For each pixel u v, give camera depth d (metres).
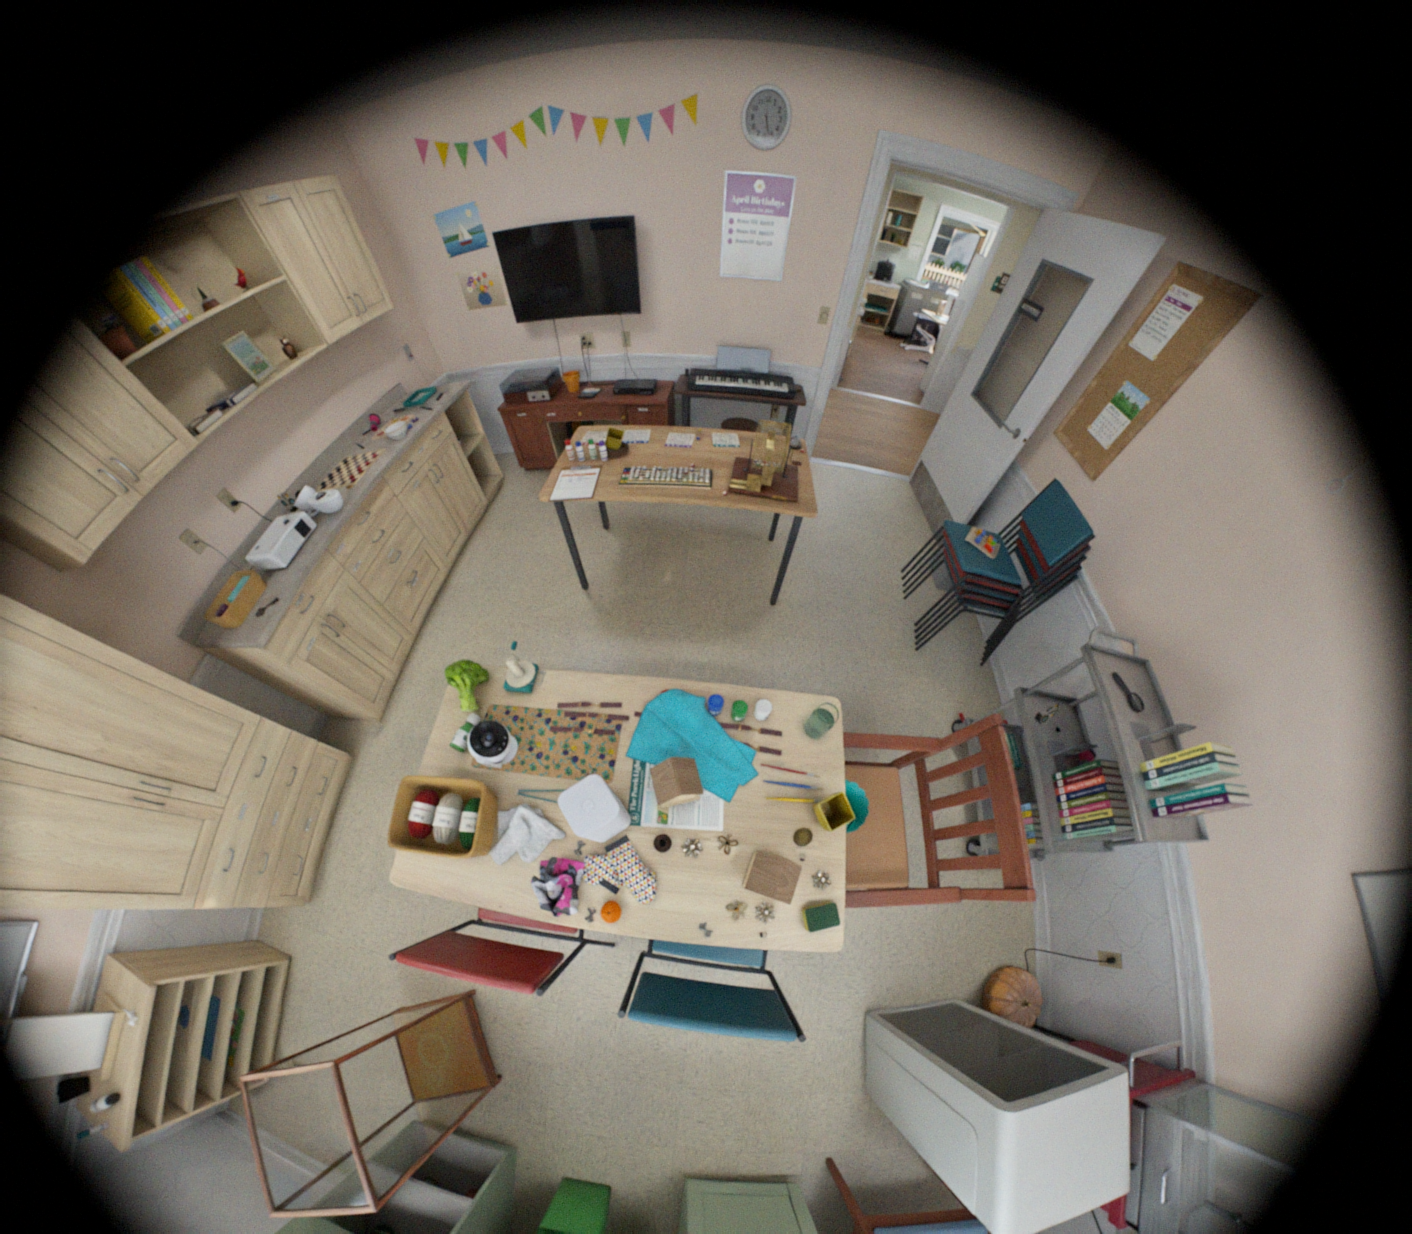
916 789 1.793
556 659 2.060
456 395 1.818
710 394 2.113
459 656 2.077
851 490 2.716
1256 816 0.656
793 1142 1.208
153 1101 0.661
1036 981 1.288
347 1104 0.645
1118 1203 0.505
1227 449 0.657
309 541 1.283
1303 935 0.474
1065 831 1.157
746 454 1.672
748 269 1.576
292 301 0.922
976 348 1.695
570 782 1.047
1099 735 1.308
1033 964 1.444
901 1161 1.144
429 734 1.891
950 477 2.225
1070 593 1.469
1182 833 0.791
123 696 0.689
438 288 1.629
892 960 1.495
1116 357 0.962
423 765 1.060
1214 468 0.716
